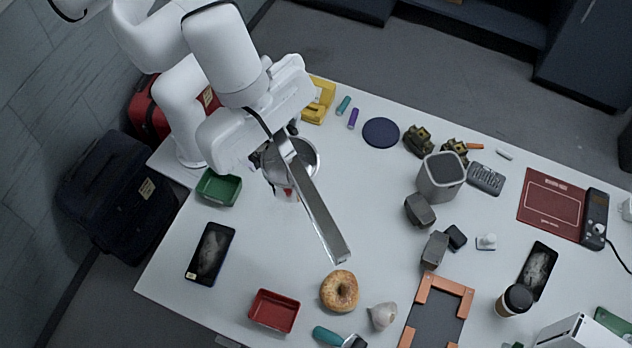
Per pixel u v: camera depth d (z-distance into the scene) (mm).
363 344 922
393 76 2388
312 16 2593
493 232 1085
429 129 1224
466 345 952
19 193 1294
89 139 1554
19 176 1271
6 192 1236
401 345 932
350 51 2464
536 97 2371
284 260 1034
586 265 1048
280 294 957
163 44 554
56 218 1515
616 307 996
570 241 1079
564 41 2053
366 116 1236
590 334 798
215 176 1123
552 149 2209
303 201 665
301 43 2480
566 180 1165
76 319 1713
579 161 2181
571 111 2339
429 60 2458
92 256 1807
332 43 2489
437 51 2496
